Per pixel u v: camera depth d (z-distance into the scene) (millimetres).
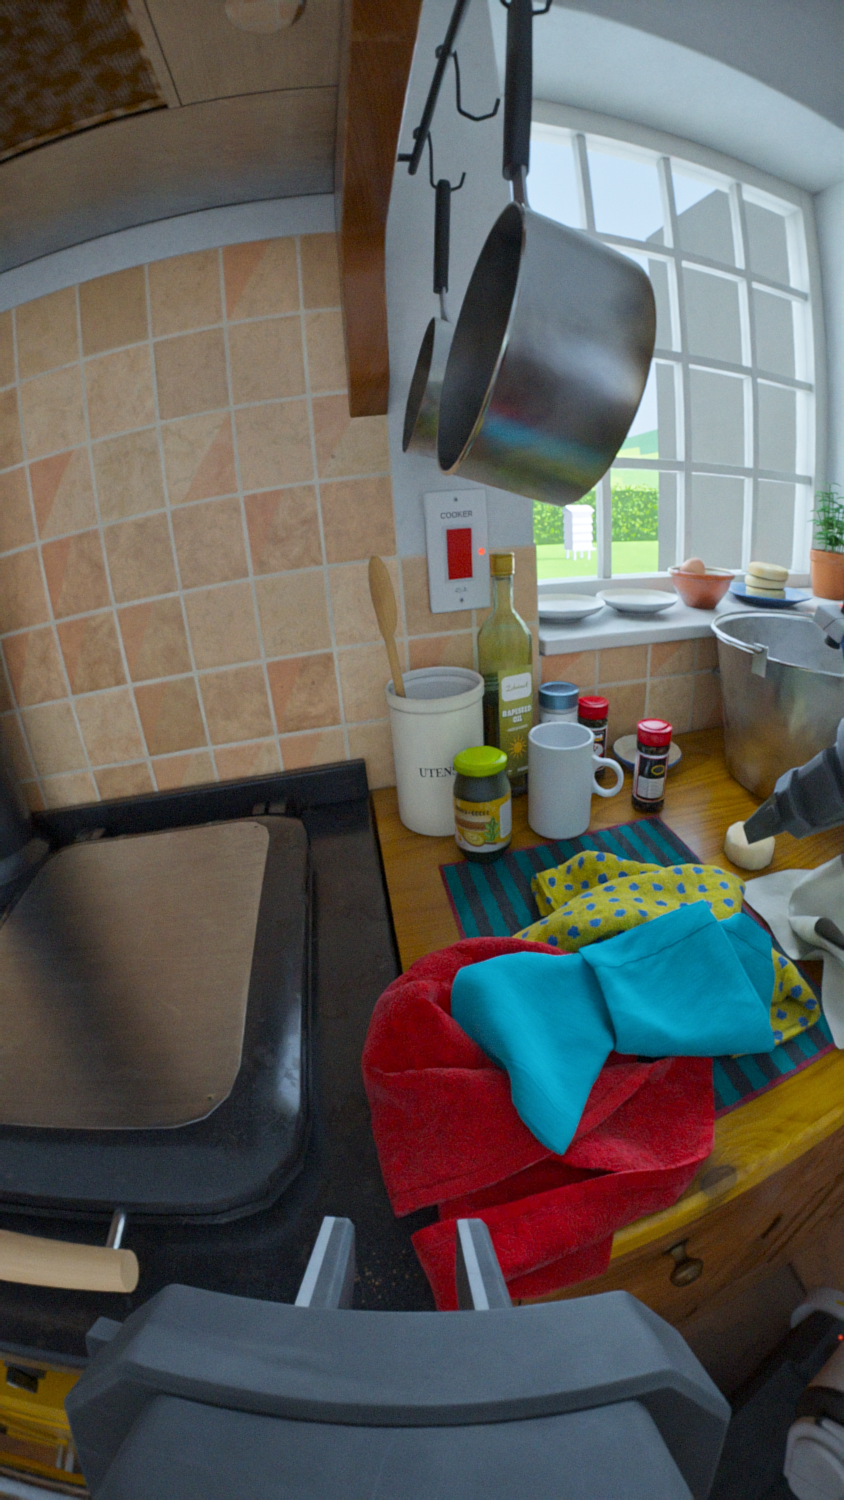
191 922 442
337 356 562
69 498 549
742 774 651
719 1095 300
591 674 773
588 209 730
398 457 624
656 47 451
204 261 485
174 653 647
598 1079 302
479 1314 68
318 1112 331
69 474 539
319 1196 275
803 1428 219
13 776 571
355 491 624
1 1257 169
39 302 450
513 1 179
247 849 545
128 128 285
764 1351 551
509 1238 226
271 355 546
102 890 486
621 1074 302
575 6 401
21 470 520
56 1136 248
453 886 551
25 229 362
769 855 500
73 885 494
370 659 703
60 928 431
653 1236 245
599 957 364
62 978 374
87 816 664
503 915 503
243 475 591
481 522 654
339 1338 61
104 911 456
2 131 217
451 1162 271
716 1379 539
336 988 438
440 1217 248
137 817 680
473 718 603
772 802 412
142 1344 51
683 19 409
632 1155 263
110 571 593
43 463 525
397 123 287
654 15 407
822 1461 181
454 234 531
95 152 298
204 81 257
